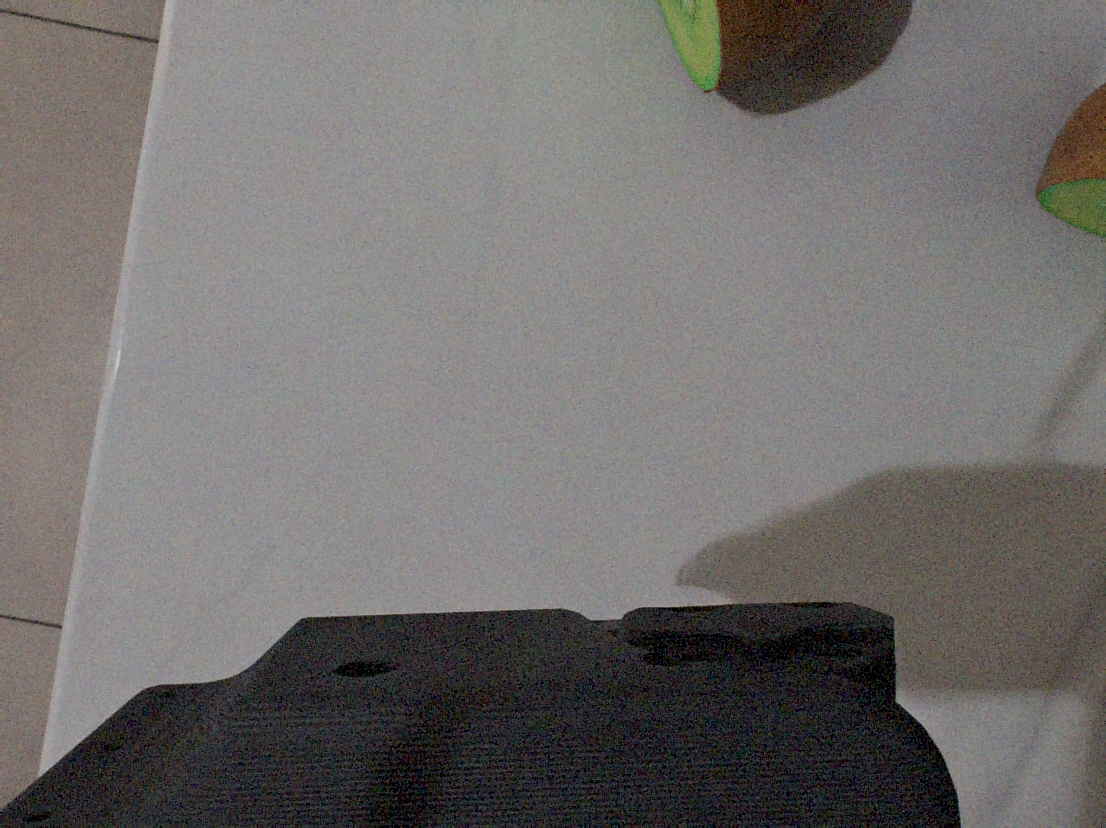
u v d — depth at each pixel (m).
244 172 0.249
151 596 0.256
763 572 0.257
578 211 0.251
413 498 0.255
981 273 0.253
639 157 0.250
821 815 0.071
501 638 0.085
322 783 0.070
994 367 0.254
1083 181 0.215
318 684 0.075
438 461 0.254
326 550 0.256
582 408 0.254
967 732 0.261
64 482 1.155
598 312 0.252
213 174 0.249
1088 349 0.254
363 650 0.083
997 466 0.256
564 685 0.073
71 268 1.140
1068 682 0.260
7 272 1.139
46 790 0.079
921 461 0.256
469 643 0.083
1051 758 0.261
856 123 0.250
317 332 0.252
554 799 0.071
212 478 0.254
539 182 0.250
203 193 0.249
